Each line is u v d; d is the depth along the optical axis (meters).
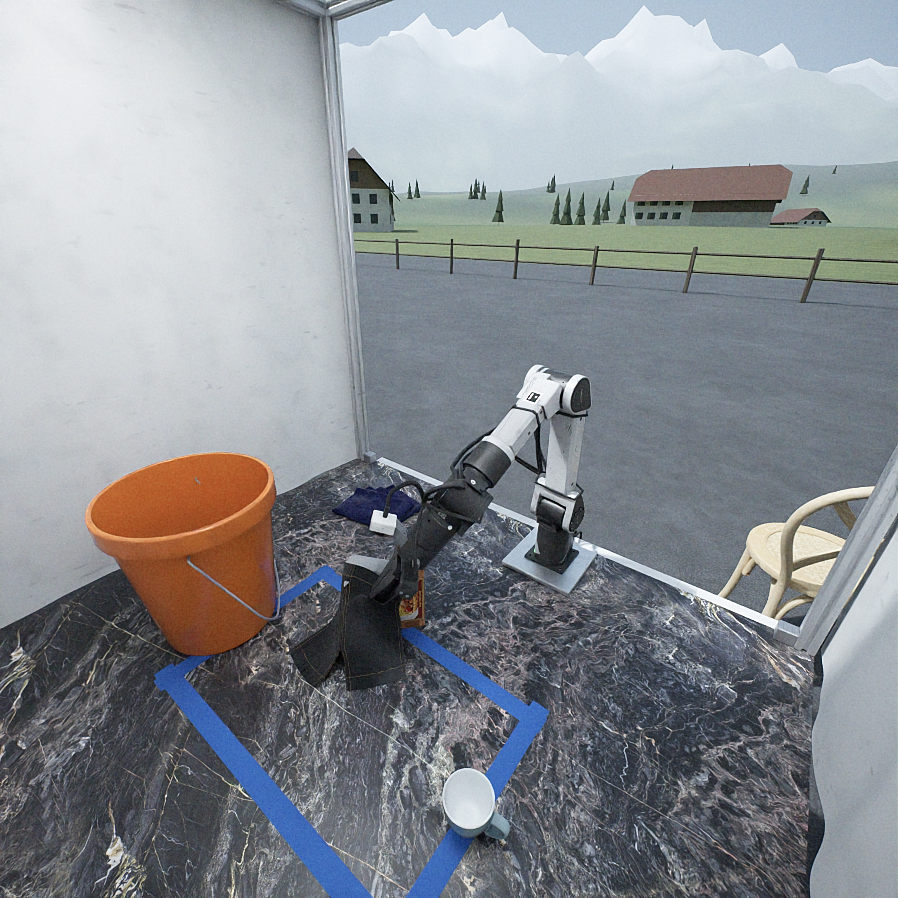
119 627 0.799
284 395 1.118
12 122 0.633
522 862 0.510
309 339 1.132
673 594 0.886
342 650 0.710
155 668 0.727
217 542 0.628
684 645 0.778
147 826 0.537
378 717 0.659
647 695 0.694
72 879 0.493
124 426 0.854
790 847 0.526
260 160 0.915
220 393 0.993
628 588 0.900
